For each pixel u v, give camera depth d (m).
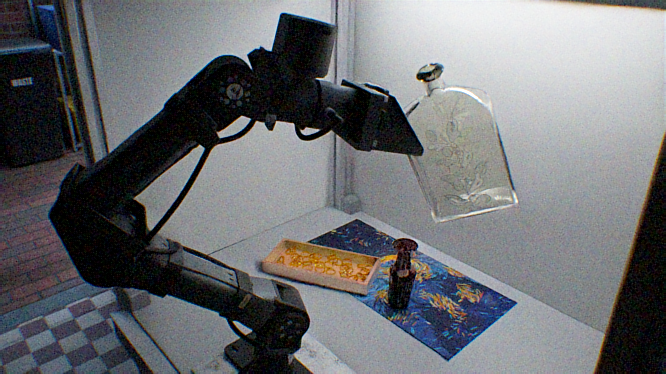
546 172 0.885
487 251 1.029
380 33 1.083
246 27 0.993
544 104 0.854
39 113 3.673
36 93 3.609
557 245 0.908
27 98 3.581
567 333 0.885
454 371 0.803
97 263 0.577
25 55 3.453
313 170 1.244
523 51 0.856
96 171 0.561
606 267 0.851
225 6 0.948
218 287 0.661
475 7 0.901
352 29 1.131
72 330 2.153
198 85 0.546
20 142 3.659
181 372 0.797
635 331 0.229
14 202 3.225
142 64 0.877
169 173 0.978
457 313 0.927
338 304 0.953
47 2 3.951
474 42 0.921
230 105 0.556
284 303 0.699
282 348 0.717
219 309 0.673
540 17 0.819
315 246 1.087
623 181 0.792
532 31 0.835
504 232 0.985
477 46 0.919
